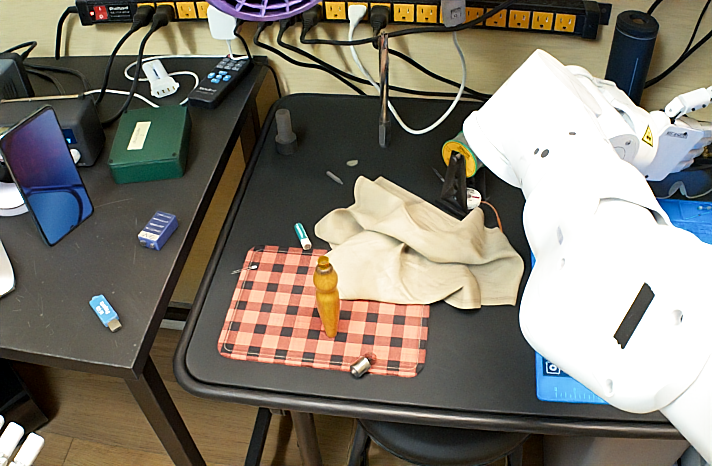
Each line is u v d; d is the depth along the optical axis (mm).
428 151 946
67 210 760
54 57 1086
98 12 990
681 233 287
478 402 665
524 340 715
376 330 729
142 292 708
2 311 695
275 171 930
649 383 275
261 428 1297
